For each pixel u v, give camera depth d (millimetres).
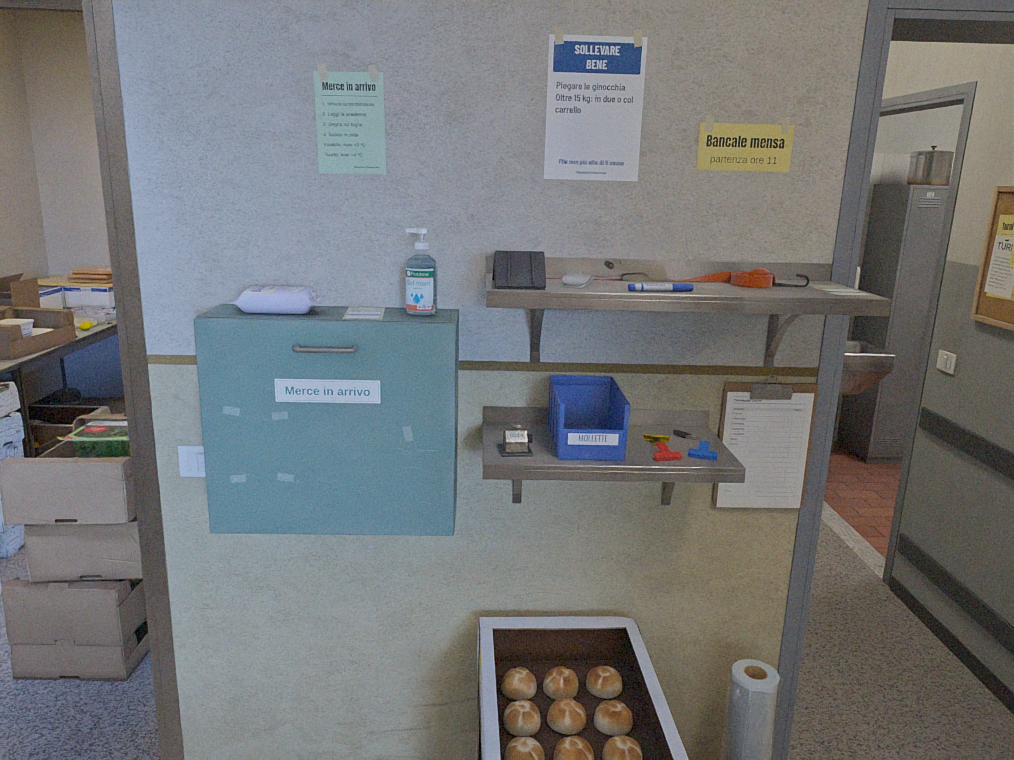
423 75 1641
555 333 1794
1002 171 2828
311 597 1950
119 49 1610
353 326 1583
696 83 1662
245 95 1640
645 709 1789
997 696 2787
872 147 1702
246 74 1630
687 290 1534
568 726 1687
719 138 1692
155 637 1958
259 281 1742
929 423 3220
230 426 1630
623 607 1985
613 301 1495
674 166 1705
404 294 1759
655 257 1756
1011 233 2751
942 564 3142
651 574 1963
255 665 1995
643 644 1824
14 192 5385
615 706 1717
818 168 1716
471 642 1997
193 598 1940
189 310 1754
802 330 1810
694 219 1736
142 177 1677
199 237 1713
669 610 1991
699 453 1640
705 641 2018
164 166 1672
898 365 4915
